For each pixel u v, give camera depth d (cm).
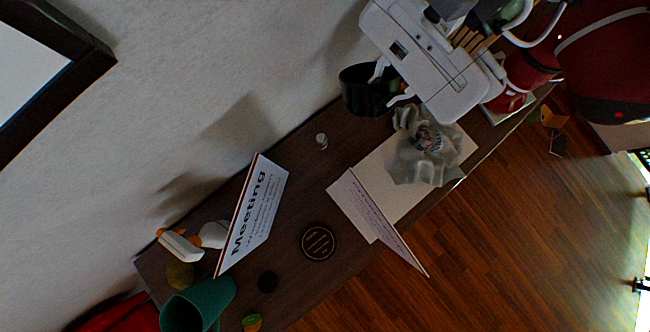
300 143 62.5
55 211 24.2
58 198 23.2
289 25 28.1
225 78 28.4
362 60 54.9
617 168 152.3
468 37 61.1
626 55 25.9
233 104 34.4
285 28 28.1
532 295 137.8
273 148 65.7
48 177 20.1
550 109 159.9
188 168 41.0
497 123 62.3
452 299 138.3
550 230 145.0
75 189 24.3
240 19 22.4
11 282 27.0
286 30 28.5
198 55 22.6
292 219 59.2
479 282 139.9
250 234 40.8
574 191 149.4
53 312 46.7
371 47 51.7
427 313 137.0
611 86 27.9
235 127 40.8
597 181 150.6
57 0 11.0
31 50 11.0
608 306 135.0
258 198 39.3
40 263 29.1
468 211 147.5
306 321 136.4
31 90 12.5
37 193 20.3
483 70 22.4
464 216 147.0
